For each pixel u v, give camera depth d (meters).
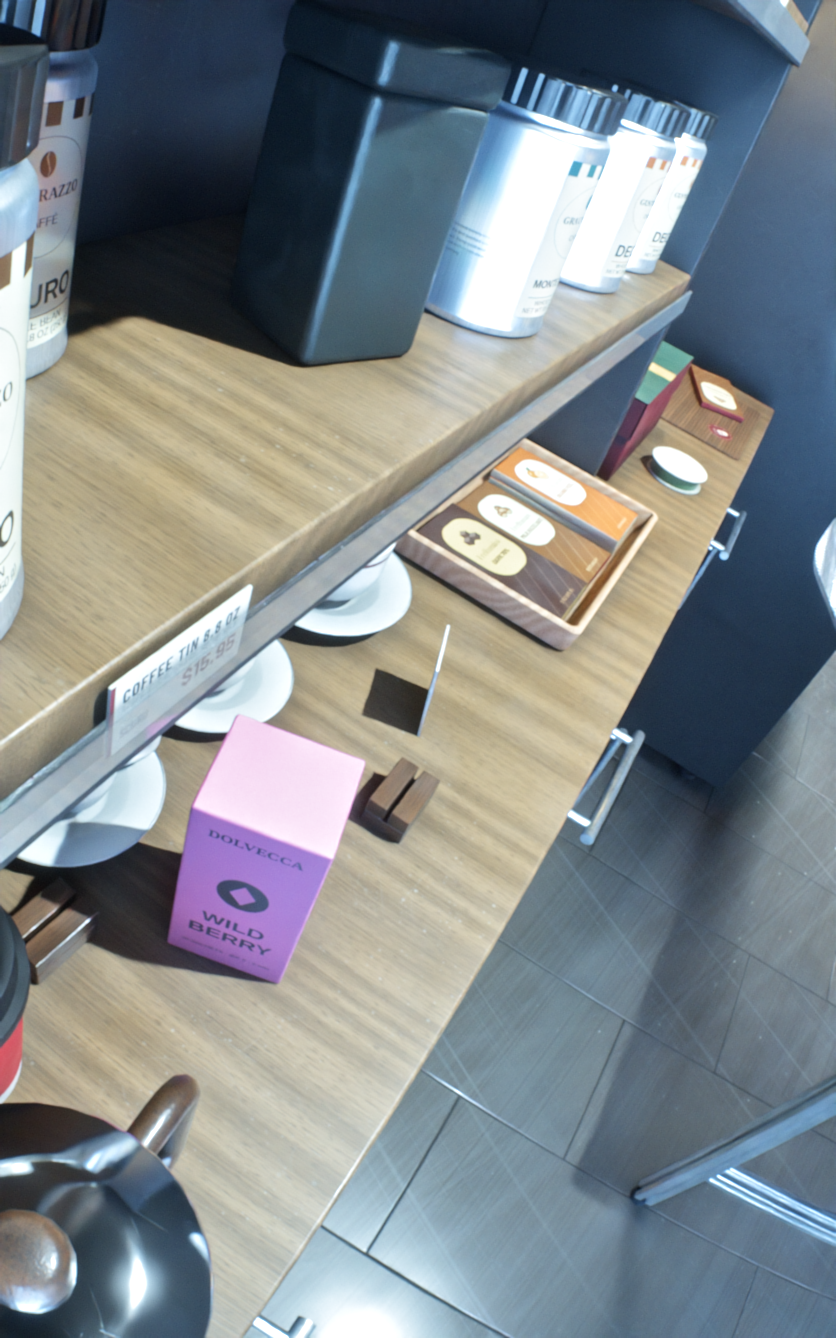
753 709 1.782
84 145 0.286
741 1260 1.184
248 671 0.575
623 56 0.711
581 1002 1.491
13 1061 0.339
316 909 0.495
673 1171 1.165
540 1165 1.244
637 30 0.692
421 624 0.712
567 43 0.727
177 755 0.545
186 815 0.514
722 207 0.740
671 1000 1.543
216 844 0.379
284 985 0.454
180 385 0.353
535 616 0.729
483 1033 1.395
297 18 0.326
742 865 1.852
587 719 0.688
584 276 0.619
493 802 0.596
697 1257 1.177
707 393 1.307
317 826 0.377
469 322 0.489
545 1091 1.344
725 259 1.390
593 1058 1.413
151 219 0.472
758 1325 1.096
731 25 0.652
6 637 0.229
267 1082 0.411
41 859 0.446
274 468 0.328
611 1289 1.112
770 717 1.771
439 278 0.482
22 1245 0.163
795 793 2.085
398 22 0.335
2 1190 0.191
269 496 0.314
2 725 0.208
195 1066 0.406
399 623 0.704
